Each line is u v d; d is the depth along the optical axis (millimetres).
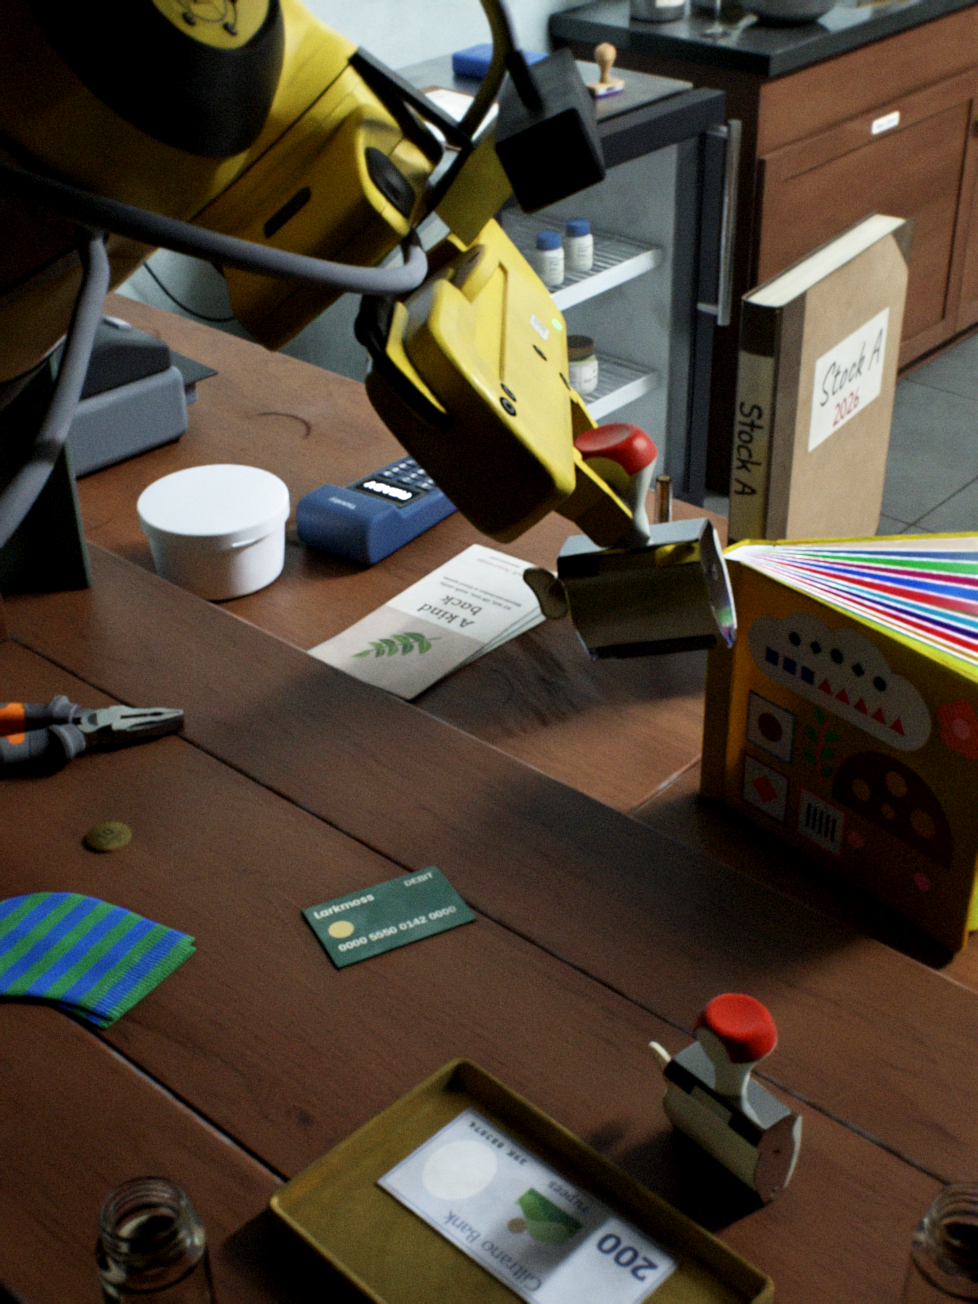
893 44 3327
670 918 981
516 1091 875
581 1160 825
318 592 1382
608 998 929
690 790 1154
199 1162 840
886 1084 873
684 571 683
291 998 934
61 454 1248
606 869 1019
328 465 1572
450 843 1042
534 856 1030
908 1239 794
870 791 1023
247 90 514
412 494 1449
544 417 606
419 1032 910
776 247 3243
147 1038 911
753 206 3155
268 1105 870
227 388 1720
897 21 3246
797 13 3095
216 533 1329
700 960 952
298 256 435
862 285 1199
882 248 1209
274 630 1335
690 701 1242
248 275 574
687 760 1183
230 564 1352
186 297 2841
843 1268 782
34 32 481
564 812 1065
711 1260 778
